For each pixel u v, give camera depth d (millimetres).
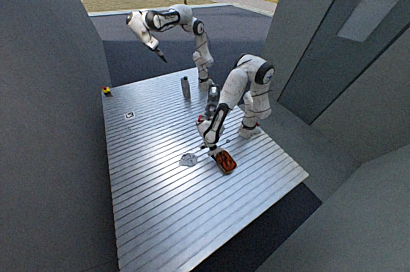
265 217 1557
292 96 2574
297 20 2040
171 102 1432
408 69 1378
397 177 1126
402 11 1288
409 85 1409
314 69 2093
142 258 664
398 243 642
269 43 2566
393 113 1575
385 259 616
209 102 1260
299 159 2039
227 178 927
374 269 609
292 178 938
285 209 1613
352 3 1528
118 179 906
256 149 1091
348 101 1885
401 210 801
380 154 1808
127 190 863
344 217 1110
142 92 1537
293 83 2462
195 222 763
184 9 913
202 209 805
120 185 882
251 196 857
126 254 681
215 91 1191
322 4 1740
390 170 1305
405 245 613
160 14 768
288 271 969
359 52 1624
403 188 959
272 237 1442
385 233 734
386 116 1631
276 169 977
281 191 880
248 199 845
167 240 710
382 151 1779
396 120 1575
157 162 991
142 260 660
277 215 1572
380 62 1515
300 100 2470
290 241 1343
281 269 1042
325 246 950
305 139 2284
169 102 1431
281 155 1052
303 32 2032
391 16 1348
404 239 640
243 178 941
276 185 904
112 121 1240
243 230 1475
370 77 1623
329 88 2019
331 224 1142
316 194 1724
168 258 666
